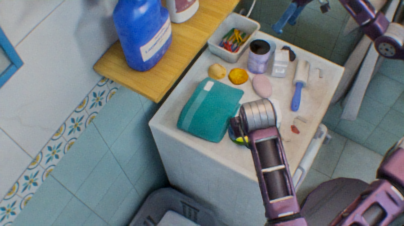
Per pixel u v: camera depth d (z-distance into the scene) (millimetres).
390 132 1853
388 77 1563
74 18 768
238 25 1431
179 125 1207
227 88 1257
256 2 1665
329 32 1562
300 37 1692
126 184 1468
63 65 809
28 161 841
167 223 1845
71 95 888
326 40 1612
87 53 869
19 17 626
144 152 1488
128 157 1369
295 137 1199
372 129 1925
